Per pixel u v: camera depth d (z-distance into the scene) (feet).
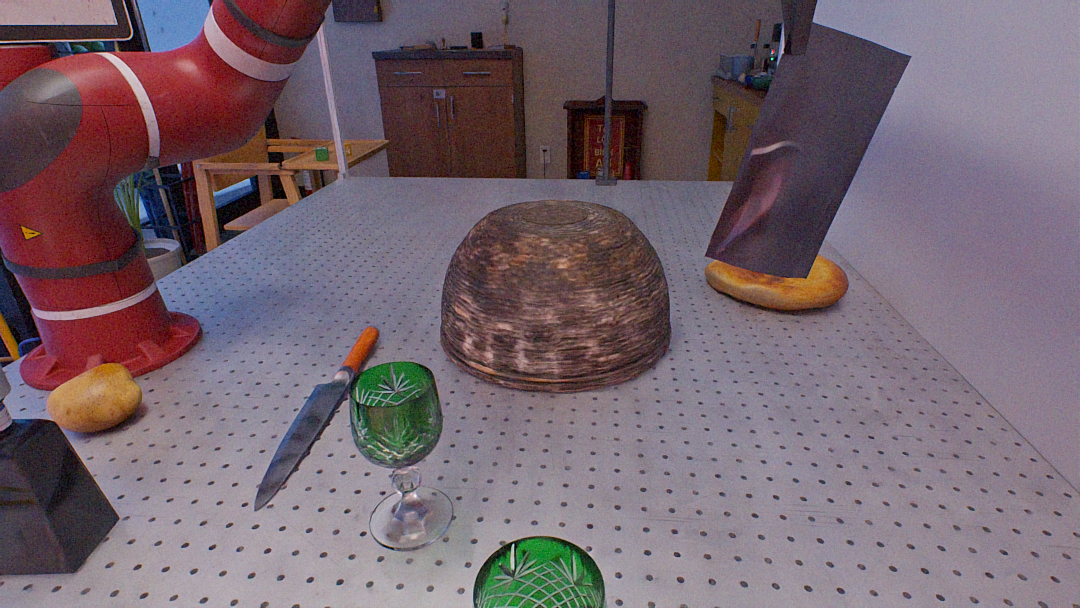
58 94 1.993
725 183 5.449
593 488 1.889
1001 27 2.265
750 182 1.869
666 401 2.299
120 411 2.132
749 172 1.858
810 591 1.541
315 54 13.309
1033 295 2.053
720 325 2.877
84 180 2.158
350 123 13.914
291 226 4.372
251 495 1.854
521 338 2.302
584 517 1.760
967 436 2.090
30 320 7.012
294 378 2.471
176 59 2.322
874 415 2.207
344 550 1.656
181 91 2.283
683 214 4.568
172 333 2.730
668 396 2.330
